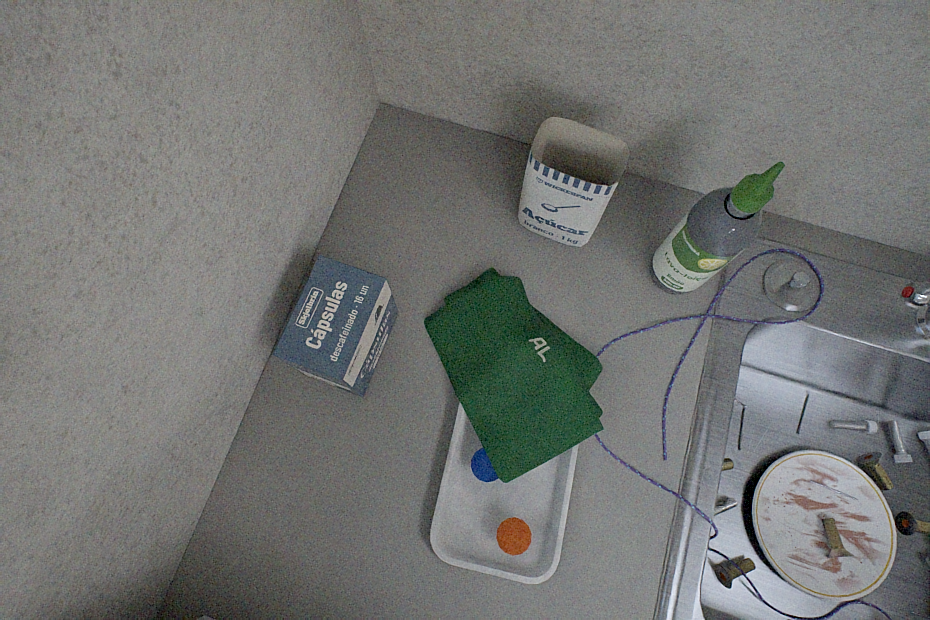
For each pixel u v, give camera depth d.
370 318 0.539
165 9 0.336
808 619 0.711
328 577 0.568
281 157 0.527
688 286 0.625
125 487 0.442
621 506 0.591
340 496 0.592
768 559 0.717
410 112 0.734
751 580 0.726
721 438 0.610
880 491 0.743
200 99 0.390
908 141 0.530
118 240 0.354
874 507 0.742
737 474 0.765
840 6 0.432
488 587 0.567
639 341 0.644
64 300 0.327
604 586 0.568
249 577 0.568
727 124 0.581
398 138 0.722
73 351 0.346
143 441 0.447
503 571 0.551
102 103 0.312
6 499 0.331
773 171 0.449
